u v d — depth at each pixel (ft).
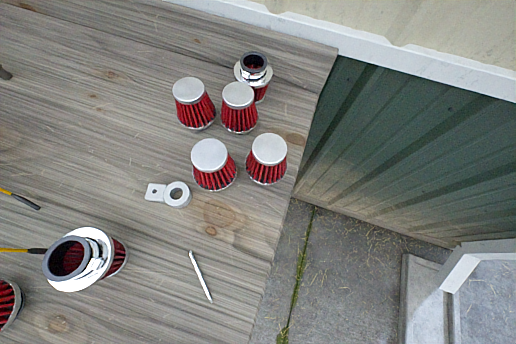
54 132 1.301
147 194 1.117
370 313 3.466
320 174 3.043
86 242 0.814
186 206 1.169
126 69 1.526
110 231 1.098
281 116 1.438
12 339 0.910
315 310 3.442
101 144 1.287
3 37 1.583
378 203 3.261
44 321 0.940
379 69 1.355
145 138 1.318
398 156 2.106
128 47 1.611
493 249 2.697
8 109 1.347
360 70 1.466
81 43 1.601
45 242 1.062
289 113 1.451
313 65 1.334
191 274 1.042
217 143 1.011
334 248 3.830
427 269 3.683
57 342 0.914
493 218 2.501
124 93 1.443
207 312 0.985
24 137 1.278
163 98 1.444
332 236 3.910
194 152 0.986
